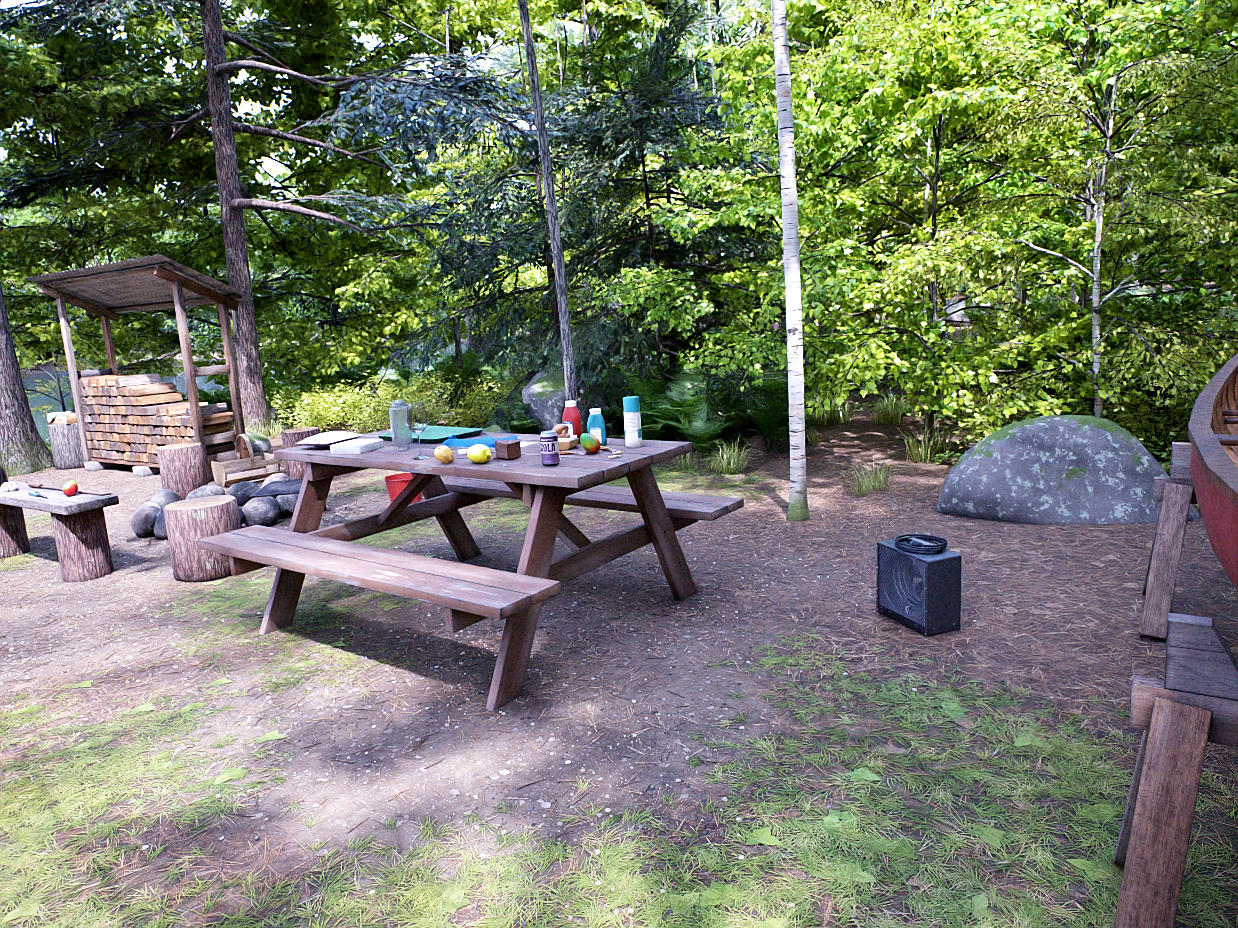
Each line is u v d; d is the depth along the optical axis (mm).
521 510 5601
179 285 7166
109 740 2722
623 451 3168
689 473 6475
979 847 1931
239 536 3586
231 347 7589
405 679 3049
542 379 8064
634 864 1951
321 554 3214
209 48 9602
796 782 2238
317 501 3775
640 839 2039
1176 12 6516
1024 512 4539
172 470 6646
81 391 8484
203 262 11885
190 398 7347
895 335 6969
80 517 4545
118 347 11498
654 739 2509
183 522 4379
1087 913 1704
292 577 3693
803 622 3346
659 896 1836
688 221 6488
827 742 2431
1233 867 1808
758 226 8049
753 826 2061
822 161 6124
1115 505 4460
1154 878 1439
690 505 3625
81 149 12058
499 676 2788
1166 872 1432
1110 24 6970
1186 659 1475
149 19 11619
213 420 7581
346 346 13050
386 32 14770
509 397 8169
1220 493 1666
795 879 1866
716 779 2278
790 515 4908
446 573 2869
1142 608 3267
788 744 2435
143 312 15946
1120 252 6182
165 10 8462
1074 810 2042
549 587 2661
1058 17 6383
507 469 2983
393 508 3894
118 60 11332
